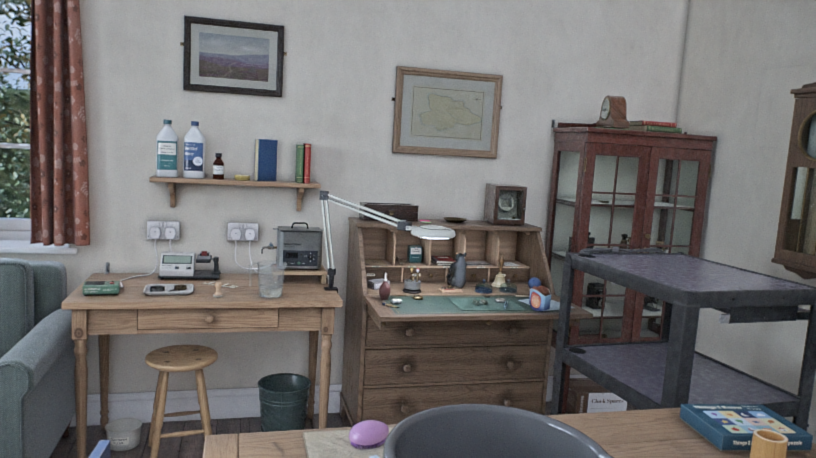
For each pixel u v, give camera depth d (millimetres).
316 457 1403
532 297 2794
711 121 3438
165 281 2918
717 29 3411
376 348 2935
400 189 3356
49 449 2530
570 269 2480
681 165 3662
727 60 3335
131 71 2951
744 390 2207
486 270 3308
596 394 3489
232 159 3120
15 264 2655
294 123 3171
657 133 3259
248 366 3282
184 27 2965
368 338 2917
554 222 3530
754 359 3116
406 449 1026
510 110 3451
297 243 3017
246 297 2716
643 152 3270
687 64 3633
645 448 1544
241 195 3154
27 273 2670
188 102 3032
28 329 2701
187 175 2976
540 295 2753
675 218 3702
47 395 2487
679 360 1922
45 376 2455
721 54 3378
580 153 3242
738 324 3220
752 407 1732
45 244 2863
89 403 3091
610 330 3753
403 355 2972
